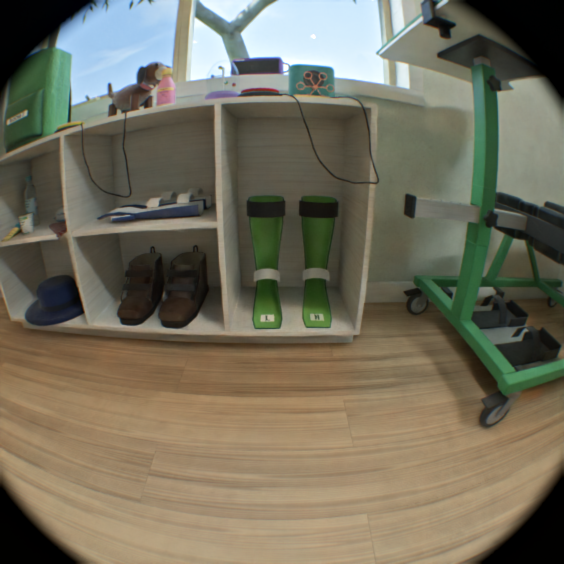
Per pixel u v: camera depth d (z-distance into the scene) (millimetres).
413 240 1184
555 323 1028
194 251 1141
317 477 549
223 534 417
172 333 925
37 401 653
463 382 782
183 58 970
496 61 476
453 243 1185
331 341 1011
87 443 569
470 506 409
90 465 512
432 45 560
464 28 393
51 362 831
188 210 833
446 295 959
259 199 1028
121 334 1004
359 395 779
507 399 566
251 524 443
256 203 943
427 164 1052
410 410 710
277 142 993
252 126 968
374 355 942
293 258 1169
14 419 560
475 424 624
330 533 420
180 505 468
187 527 422
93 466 512
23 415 586
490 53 445
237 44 3136
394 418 691
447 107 943
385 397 765
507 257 1206
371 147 704
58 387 729
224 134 740
